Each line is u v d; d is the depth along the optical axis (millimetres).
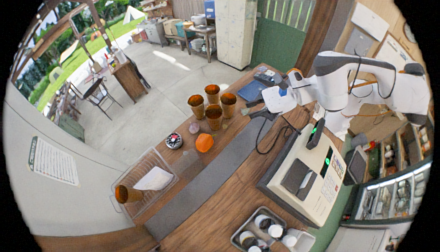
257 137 602
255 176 516
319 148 373
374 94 277
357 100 350
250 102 437
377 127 933
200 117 652
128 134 1684
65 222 122
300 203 290
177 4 2227
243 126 644
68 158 336
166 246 357
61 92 1440
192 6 2070
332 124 575
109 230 296
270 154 563
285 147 502
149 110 1900
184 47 2894
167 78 2305
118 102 2083
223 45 2026
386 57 394
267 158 554
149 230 390
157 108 1909
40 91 4759
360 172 907
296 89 349
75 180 310
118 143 1607
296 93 351
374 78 703
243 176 520
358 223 518
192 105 625
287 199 334
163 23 2541
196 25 2123
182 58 2692
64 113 1218
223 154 574
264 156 560
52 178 174
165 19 2567
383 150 783
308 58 628
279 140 596
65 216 139
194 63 2523
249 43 1849
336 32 380
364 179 965
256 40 1767
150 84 2258
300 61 690
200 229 407
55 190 161
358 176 890
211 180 515
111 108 2017
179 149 593
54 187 163
